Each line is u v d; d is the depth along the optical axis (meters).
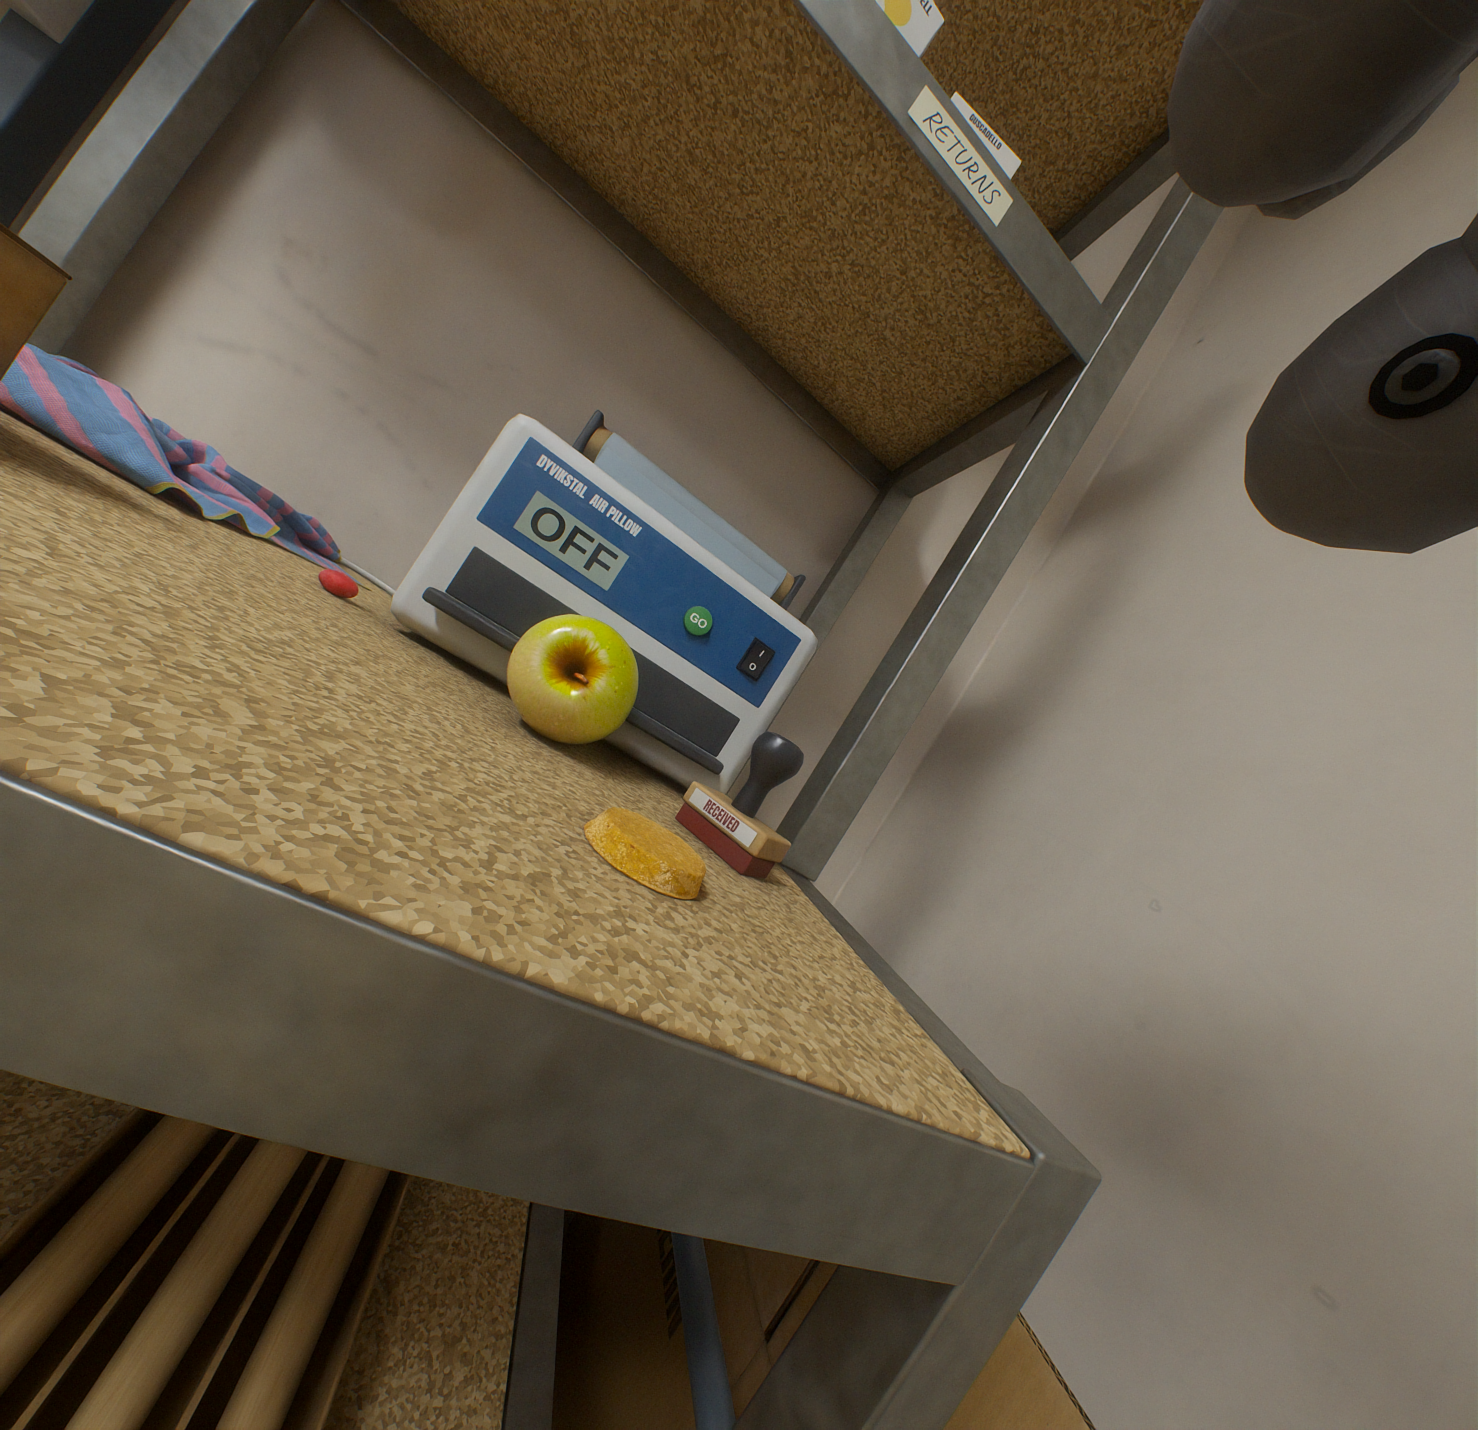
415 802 0.121
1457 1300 0.208
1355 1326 0.226
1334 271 0.573
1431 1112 0.241
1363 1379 0.216
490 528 0.311
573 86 0.410
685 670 0.361
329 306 0.466
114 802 0.068
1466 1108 0.233
